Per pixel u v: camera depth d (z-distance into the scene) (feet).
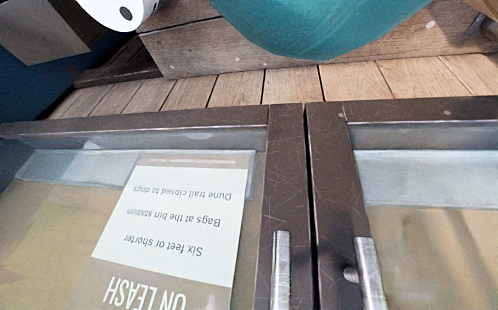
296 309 0.395
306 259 0.448
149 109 1.526
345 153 0.598
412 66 1.224
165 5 1.199
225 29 1.293
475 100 0.615
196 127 0.814
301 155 0.626
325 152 0.615
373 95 1.135
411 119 0.623
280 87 1.354
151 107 1.538
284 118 0.741
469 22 1.039
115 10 0.845
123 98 1.734
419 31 1.125
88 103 1.834
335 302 0.389
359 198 0.508
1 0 1.170
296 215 0.516
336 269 0.424
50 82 1.860
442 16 1.038
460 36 1.108
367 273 0.303
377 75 1.236
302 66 1.460
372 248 0.323
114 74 1.929
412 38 1.166
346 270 0.398
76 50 1.182
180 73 1.668
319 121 0.697
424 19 1.067
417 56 1.257
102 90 1.942
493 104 0.591
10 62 1.554
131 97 1.715
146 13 0.880
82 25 1.131
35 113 1.741
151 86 1.755
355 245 0.339
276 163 0.627
